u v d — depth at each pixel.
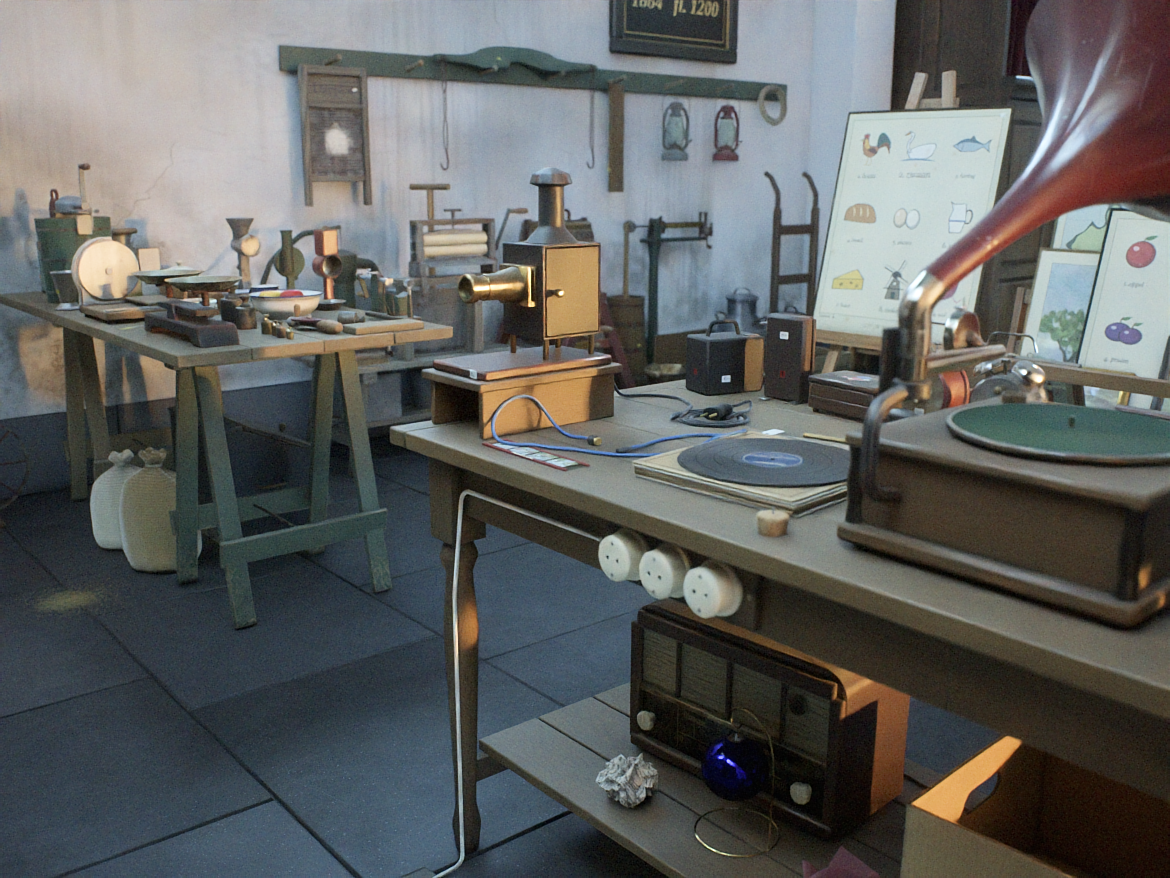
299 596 3.119
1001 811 1.503
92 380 3.669
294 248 3.630
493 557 3.443
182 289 2.612
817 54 6.387
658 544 1.396
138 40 4.047
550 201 1.778
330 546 3.540
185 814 2.046
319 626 2.912
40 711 2.438
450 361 1.778
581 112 5.420
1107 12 1.122
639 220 5.792
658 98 5.722
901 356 1.133
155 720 2.403
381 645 2.795
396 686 2.571
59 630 2.876
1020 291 3.512
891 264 3.749
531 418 1.759
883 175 3.792
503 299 1.760
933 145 3.666
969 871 1.260
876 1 6.233
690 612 1.814
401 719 2.414
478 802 2.093
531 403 1.753
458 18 4.887
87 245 3.158
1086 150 1.120
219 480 2.862
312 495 3.362
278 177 4.493
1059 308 3.404
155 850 1.935
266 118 4.414
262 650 2.763
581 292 1.803
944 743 2.308
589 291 1.813
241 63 4.308
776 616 1.277
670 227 5.814
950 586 1.099
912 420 1.242
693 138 5.932
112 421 4.245
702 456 1.502
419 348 4.555
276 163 4.476
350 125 4.567
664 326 6.049
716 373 2.041
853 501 1.197
